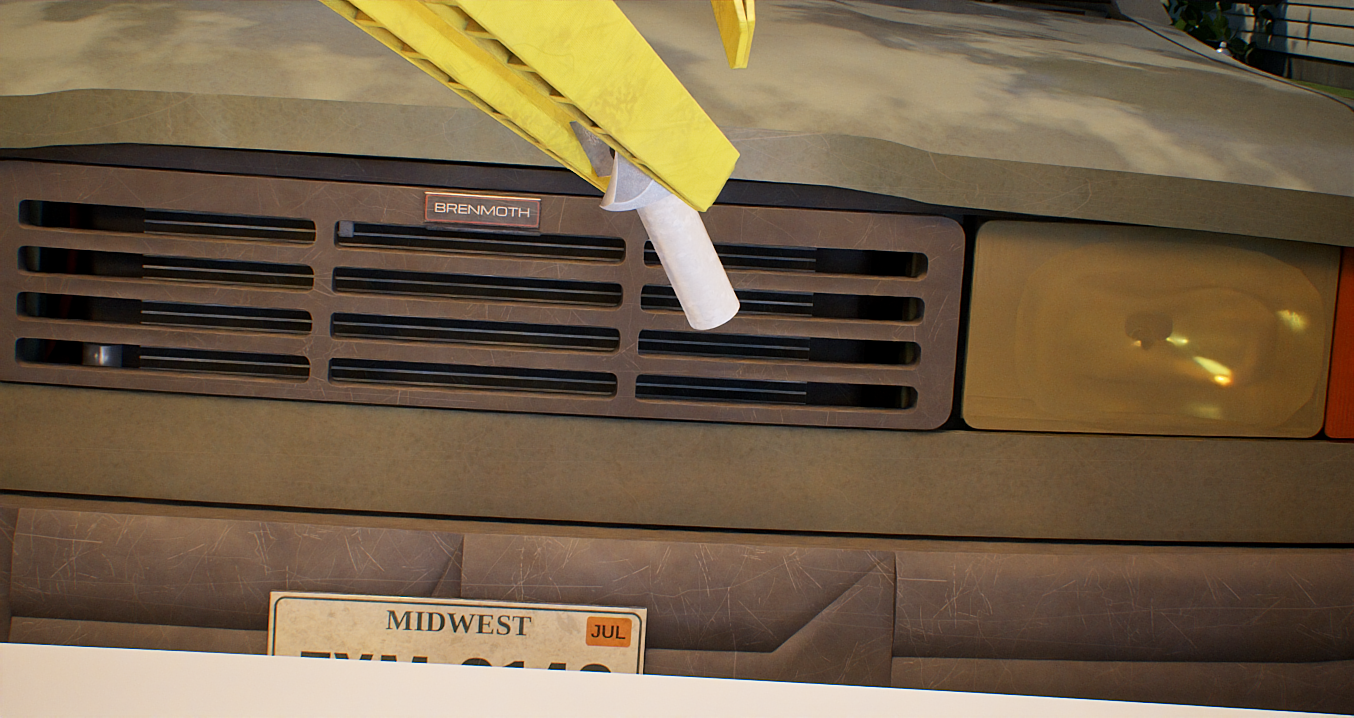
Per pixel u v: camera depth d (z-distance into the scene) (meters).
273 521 2.243
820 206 2.286
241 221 2.447
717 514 2.314
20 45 2.315
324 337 2.266
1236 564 2.343
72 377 2.270
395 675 1.405
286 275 2.454
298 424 2.280
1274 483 2.396
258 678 1.385
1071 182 2.298
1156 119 2.425
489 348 2.277
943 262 2.300
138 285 2.258
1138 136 2.368
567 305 2.290
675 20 2.524
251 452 2.283
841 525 2.328
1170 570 2.321
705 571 2.250
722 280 0.642
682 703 1.387
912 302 2.438
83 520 2.232
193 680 1.374
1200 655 2.331
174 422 2.279
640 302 2.276
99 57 2.269
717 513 2.314
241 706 1.334
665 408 2.291
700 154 0.613
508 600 2.230
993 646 2.290
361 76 2.261
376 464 2.287
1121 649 2.311
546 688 1.398
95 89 2.227
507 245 2.462
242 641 2.234
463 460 2.290
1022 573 2.292
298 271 2.456
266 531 2.234
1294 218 2.344
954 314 2.309
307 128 2.228
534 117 0.629
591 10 0.581
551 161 2.239
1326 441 2.412
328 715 1.328
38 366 2.273
